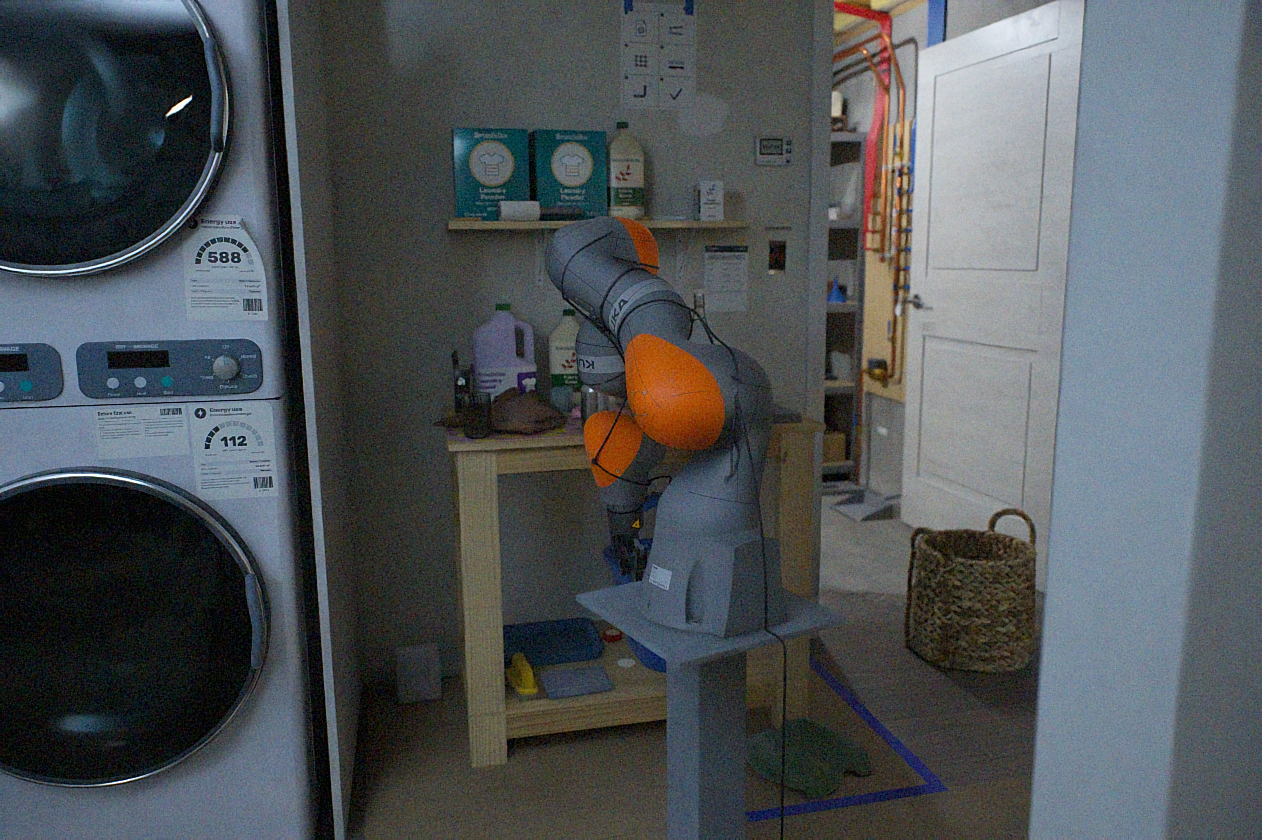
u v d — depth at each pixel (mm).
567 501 2753
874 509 4469
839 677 2724
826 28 2682
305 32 1979
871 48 4652
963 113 3643
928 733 2404
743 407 1477
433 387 2612
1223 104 660
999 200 3463
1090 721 823
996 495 3574
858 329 4872
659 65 2606
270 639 1798
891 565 3684
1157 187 721
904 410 4509
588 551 2793
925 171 3908
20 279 1599
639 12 2571
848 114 4925
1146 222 733
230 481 1731
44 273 1563
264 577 1775
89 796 1771
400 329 2566
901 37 4370
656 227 2477
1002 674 2732
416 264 2548
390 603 2684
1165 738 740
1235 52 649
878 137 4588
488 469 2151
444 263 2564
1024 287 3352
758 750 2238
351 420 2576
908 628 2913
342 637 2142
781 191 2745
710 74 2643
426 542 2679
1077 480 825
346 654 2226
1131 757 777
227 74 1587
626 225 1764
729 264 2744
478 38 2489
